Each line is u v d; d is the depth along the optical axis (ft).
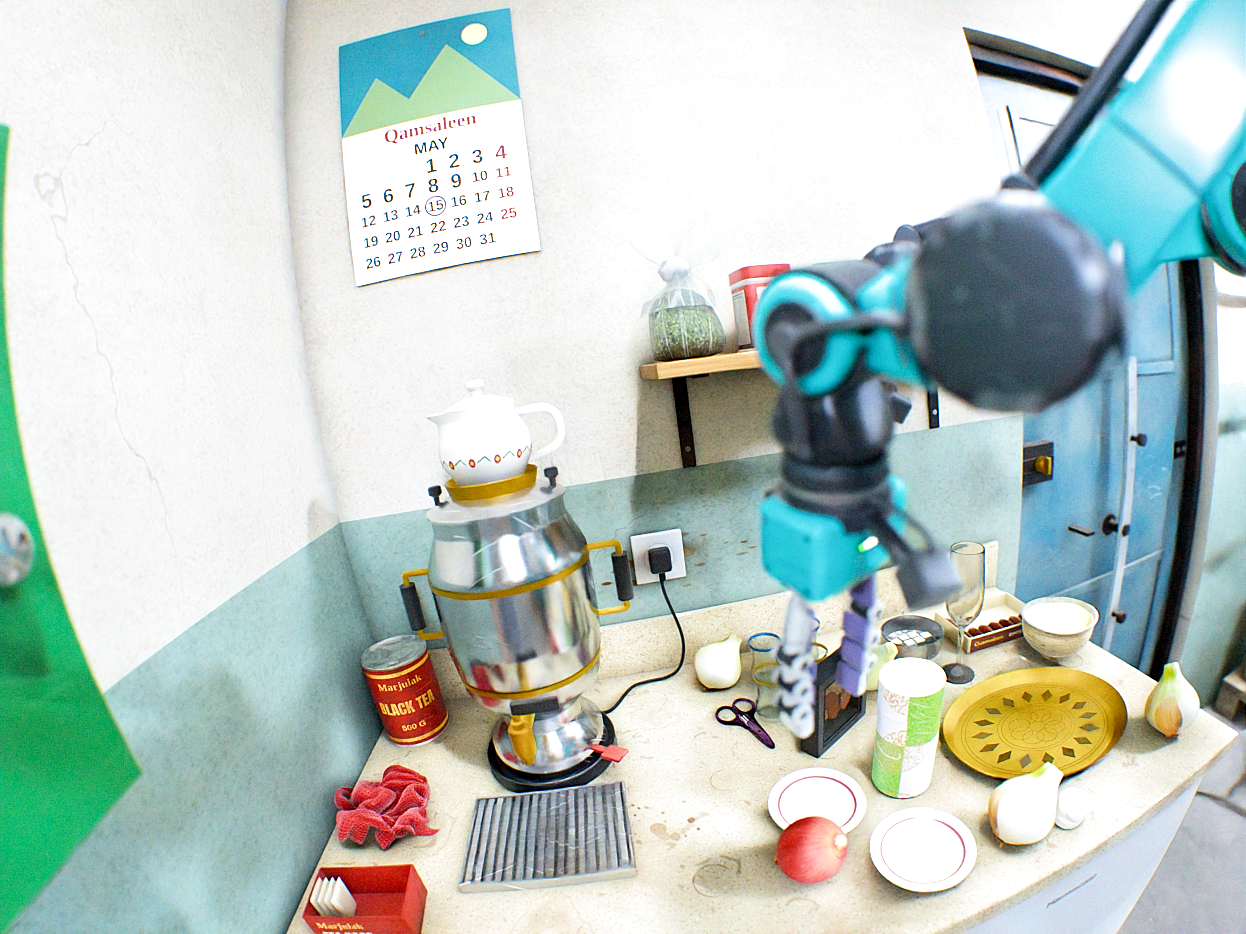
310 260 2.420
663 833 1.806
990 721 1.967
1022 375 0.517
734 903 1.446
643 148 2.472
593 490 2.798
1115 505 3.553
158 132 1.287
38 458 0.882
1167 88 0.353
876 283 0.676
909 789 1.700
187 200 1.519
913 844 1.486
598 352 2.662
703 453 2.812
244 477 1.879
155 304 1.382
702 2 2.312
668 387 2.728
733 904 1.443
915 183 2.614
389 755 2.421
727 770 2.101
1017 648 2.431
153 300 1.371
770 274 2.227
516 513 1.877
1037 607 2.425
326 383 2.557
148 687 1.157
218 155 1.691
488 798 2.033
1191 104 0.336
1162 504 3.636
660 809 1.937
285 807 1.647
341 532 2.699
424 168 2.374
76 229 0.981
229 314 1.841
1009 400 0.537
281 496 2.148
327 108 2.255
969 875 1.298
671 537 2.849
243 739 1.537
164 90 1.268
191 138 1.490
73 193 0.943
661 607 2.963
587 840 1.806
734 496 2.874
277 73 2.102
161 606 1.297
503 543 1.878
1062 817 1.312
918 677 1.704
